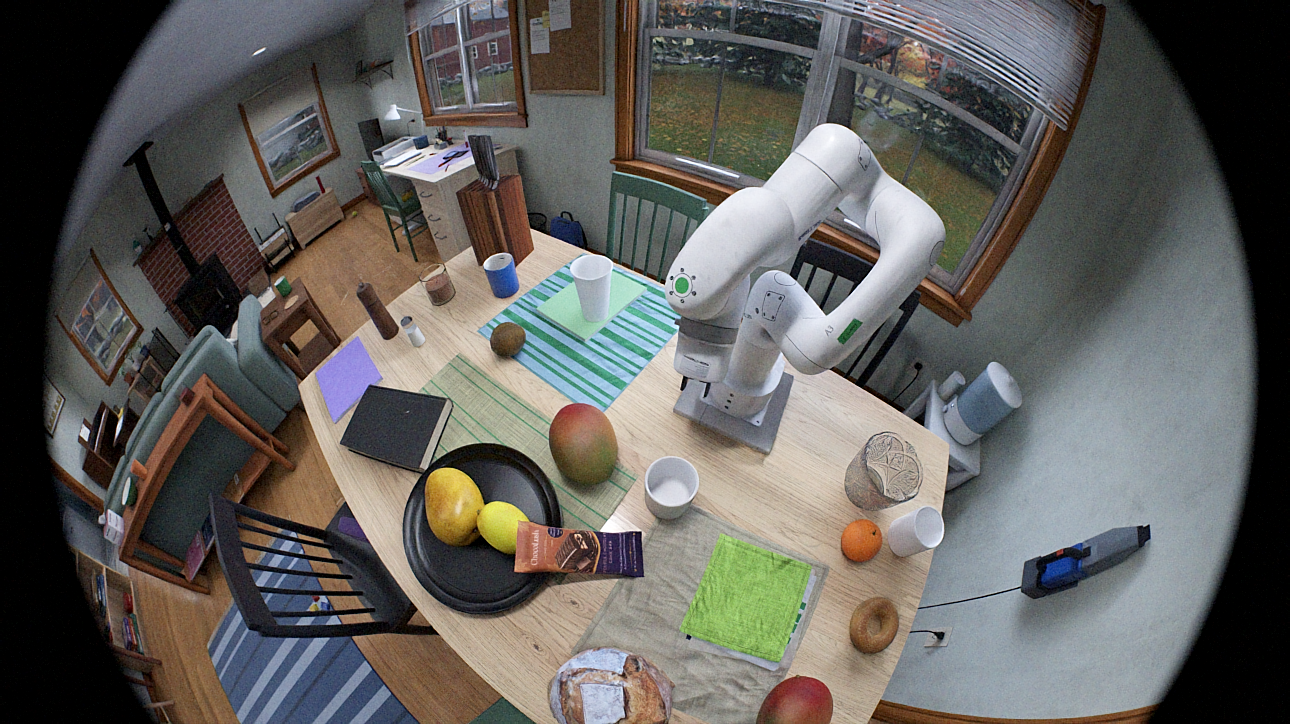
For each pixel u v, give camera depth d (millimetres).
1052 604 290
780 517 537
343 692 590
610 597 452
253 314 1066
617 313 805
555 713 307
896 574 457
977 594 581
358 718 538
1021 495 617
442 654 831
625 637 414
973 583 628
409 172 1605
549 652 391
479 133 1883
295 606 747
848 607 432
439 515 423
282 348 1095
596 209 1840
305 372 1344
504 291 815
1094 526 275
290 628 277
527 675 363
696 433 632
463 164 1576
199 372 624
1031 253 651
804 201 308
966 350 1058
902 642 376
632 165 1447
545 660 382
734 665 387
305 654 626
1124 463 239
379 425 556
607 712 292
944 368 1181
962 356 1086
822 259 878
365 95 2286
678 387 693
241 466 929
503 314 800
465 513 436
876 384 1492
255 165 1586
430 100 1924
